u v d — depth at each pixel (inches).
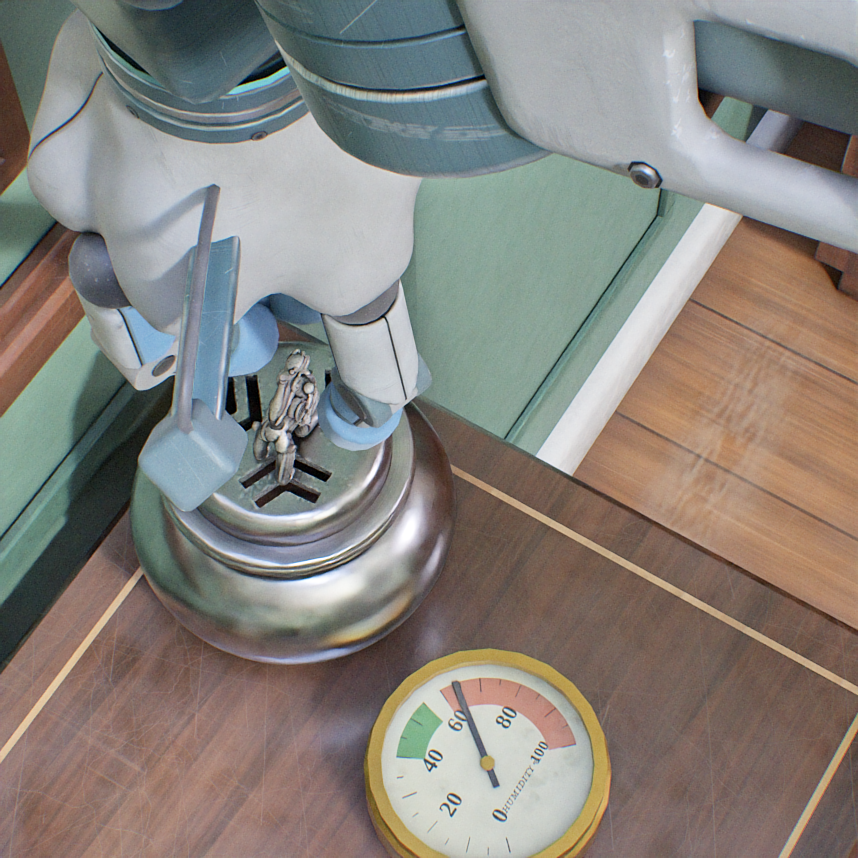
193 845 30.58
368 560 29.61
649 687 31.76
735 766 31.14
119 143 18.75
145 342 21.57
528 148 13.02
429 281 45.97
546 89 12.05
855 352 71.17
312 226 19.24
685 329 71.66
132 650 32.10
